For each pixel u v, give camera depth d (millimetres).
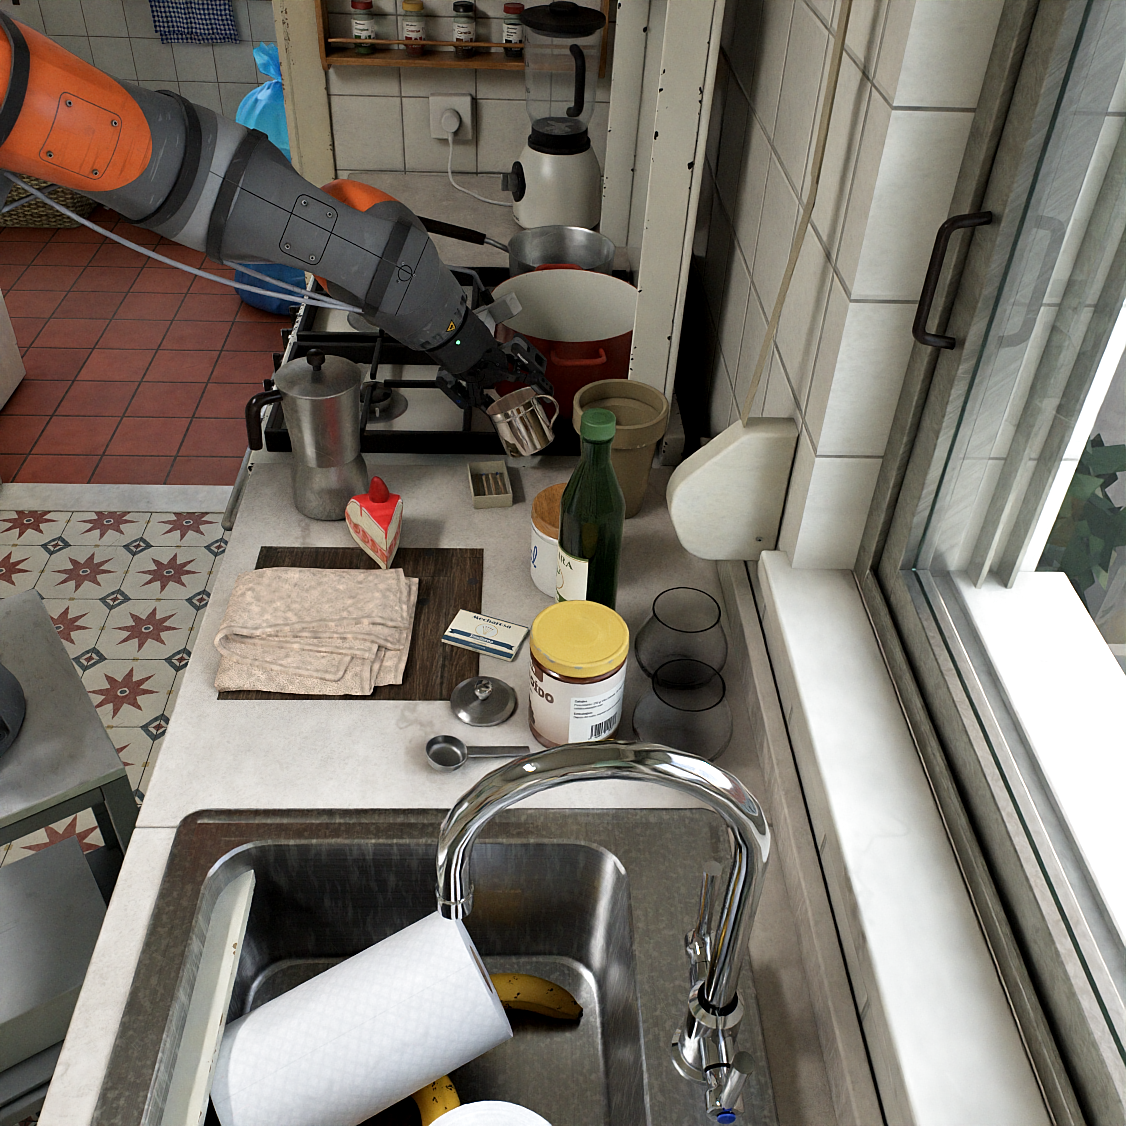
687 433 1708
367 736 1107
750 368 1259
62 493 2894
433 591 1280
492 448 1516
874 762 881
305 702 1140
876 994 735
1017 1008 716
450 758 1083
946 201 838
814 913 910
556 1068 1026
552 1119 990
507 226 2104
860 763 880
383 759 1085
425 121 2244
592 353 1452
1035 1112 671
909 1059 693
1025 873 726
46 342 3515
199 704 1132
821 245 973
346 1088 889
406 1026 897
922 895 787
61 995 1497
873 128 834
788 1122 828
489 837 1015
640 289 1342
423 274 1199
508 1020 1060
